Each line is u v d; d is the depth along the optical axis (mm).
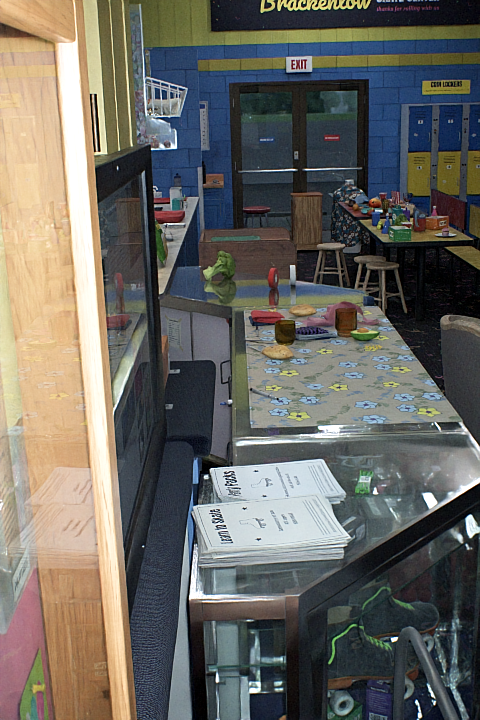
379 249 11241
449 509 1927
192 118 9198
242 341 3311
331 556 1686
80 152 718
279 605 1573
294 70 10921
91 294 752
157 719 1157
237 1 10712
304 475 2042
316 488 1971
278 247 5000
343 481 2393
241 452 2307
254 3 10721
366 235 10911
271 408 2543
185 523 1749
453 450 2314
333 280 9332
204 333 4082
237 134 11219
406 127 10807
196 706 1630
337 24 10802
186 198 7523
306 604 1589
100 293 774
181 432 2139
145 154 1820
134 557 1475
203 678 1613
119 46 1683
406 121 10794
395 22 10802
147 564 1539
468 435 2293
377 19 10790
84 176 724
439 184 10941
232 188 11375
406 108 10765
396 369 2879
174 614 1411
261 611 1576
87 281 749
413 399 2583
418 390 2662
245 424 2441
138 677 1230
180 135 9246
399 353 3063
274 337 3326
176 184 8322
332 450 2310
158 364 2043
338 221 11005
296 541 1686
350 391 2672
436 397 2594
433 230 7581
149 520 1681
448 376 4310
